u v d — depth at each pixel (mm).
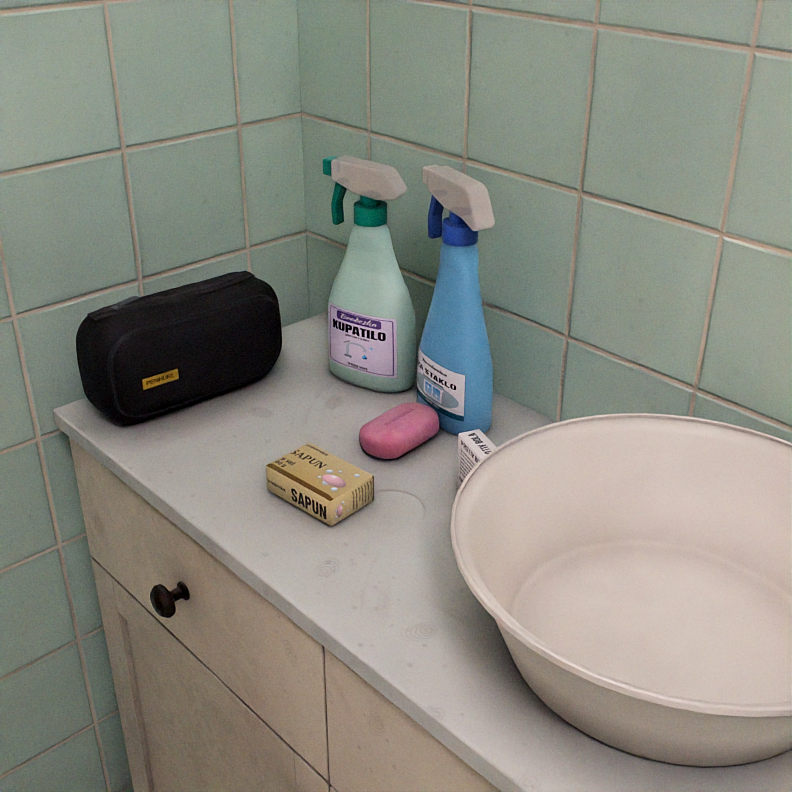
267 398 1092
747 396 869
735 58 776
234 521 893
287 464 917
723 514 839
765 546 818
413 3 1009
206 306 1038
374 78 1088
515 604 790
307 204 1255
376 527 886
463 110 1006
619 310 943
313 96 1176
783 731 611
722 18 773
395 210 1134
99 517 1088
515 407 1077
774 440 821
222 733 1050
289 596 804
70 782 1340
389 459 984
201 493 931
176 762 1197
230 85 1120
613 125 880
